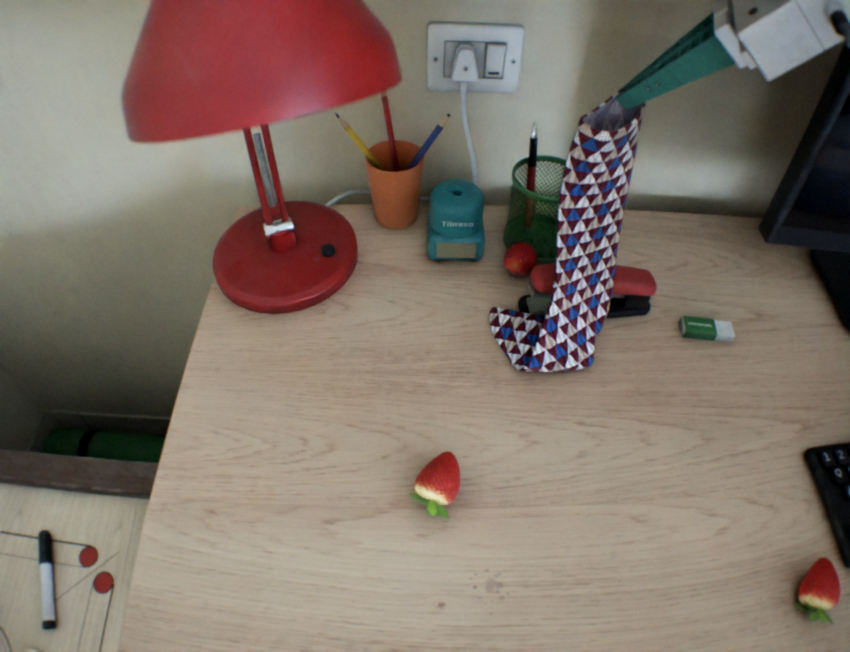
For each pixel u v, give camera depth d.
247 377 0.538
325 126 0.678
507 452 0.493
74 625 0.577
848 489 0.443
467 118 0.673
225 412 0.512
